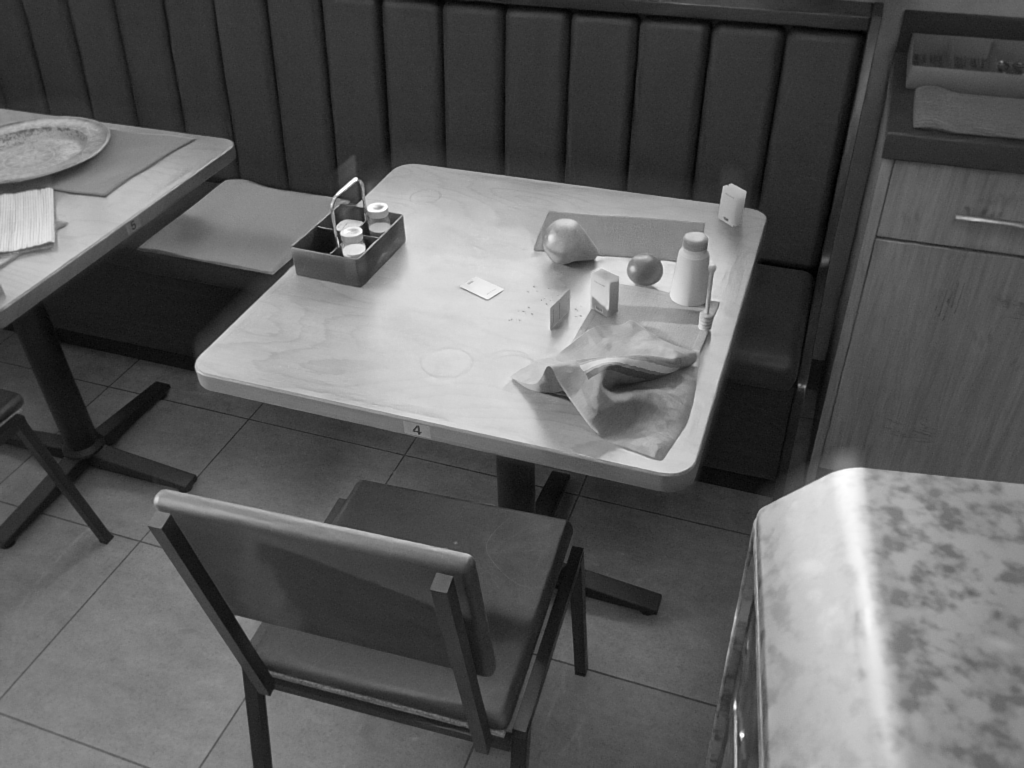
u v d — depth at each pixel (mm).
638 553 2039
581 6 1976
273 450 2342
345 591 1048
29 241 1666
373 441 2359
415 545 956
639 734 1696
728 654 1052
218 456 2330
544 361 1342
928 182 1631
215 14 2324
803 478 2211
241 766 1667
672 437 1211
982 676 668
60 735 1726
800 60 1897
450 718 1261
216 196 2428
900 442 1976
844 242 2201
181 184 1871
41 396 2545
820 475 2191
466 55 2135
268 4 2245
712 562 2014
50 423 2451
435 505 1538
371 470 2274
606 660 1823
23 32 2538
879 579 741
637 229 1656
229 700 1775
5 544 2076
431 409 1275
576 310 1461
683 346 1369
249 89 2379
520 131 2183
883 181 1655
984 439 1901
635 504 2158
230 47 2336
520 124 2174
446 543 1471
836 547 785
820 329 2363
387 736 1706
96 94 2554
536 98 2129
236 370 1359
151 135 2056
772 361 1844
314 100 2330
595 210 1725
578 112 2112
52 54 2537
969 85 1692
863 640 702
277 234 2276
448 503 1541
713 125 2023
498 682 1267
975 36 1830
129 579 2020
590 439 1217
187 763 1674
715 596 1940
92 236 1697
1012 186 1587
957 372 1832
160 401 2513
